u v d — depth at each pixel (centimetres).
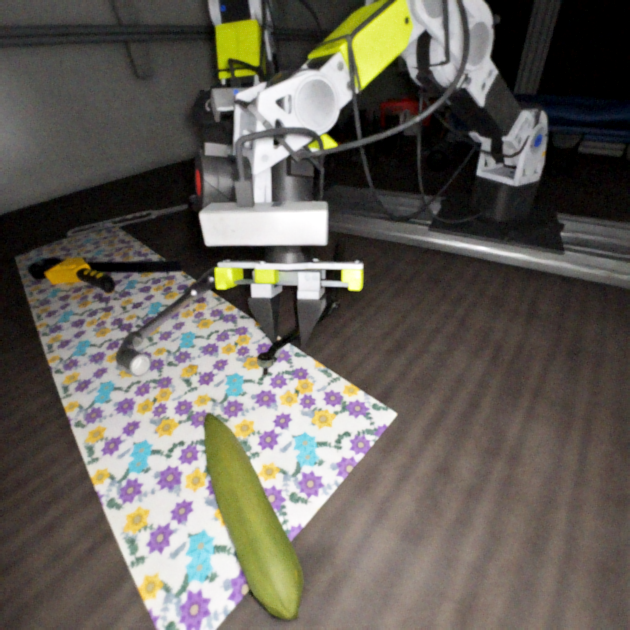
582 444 24.4
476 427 26.7
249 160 27.2
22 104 93.5
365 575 19.0
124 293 48.8
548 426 26.0
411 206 63.9
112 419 29.7
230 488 20.6
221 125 35.5
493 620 16.6
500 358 32.7
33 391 33.4
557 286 42.2
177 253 59.1
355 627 17.0
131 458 26.3
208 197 25.8
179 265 51.9
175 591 18.7
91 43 99.9
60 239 72.5
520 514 20.9
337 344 36.3
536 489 22.1
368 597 18.1
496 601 17.3
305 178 29.6
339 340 36.8
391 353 34.6
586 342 33.4
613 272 40.9
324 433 27.4
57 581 19.3
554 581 17.7
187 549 20.6
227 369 34.3
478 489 22.6
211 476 22.3
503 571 18.4
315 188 67.7
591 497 21.2
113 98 111.6
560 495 21.6
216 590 18.7
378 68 25.8
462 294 42.2
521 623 16.4
